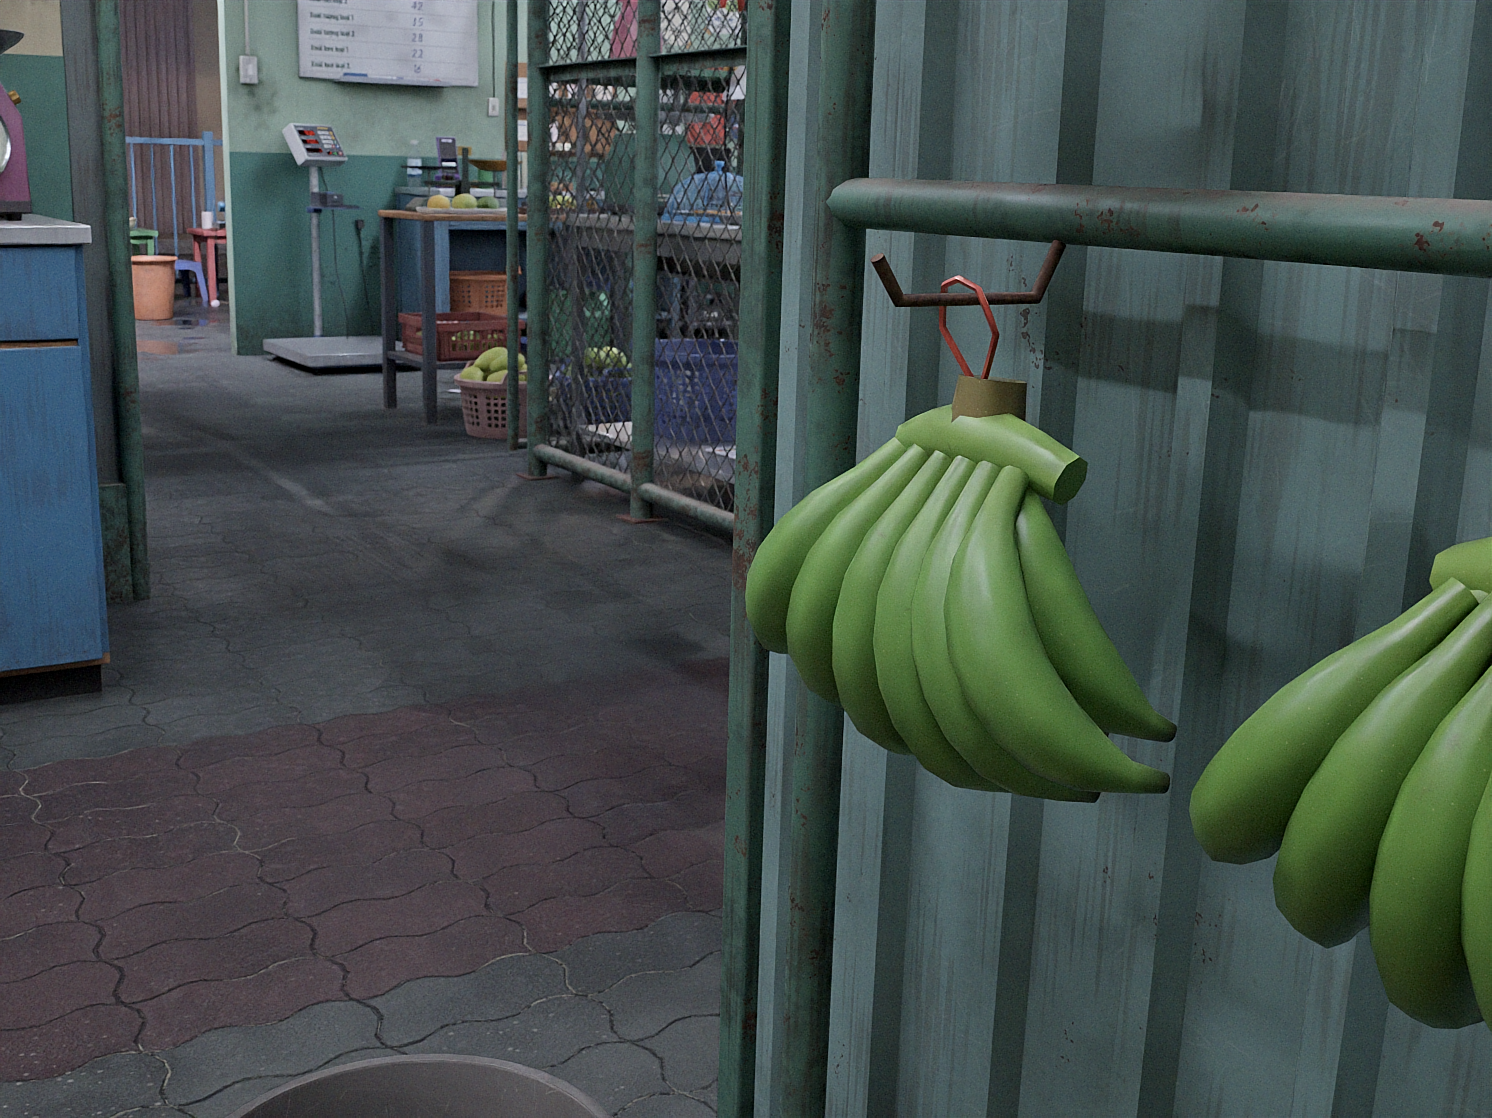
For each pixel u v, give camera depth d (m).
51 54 3.021
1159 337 0.737
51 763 2.389
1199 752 0.736
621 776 2.414
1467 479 0.611
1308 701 0.469
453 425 5.627
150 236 10.004
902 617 0.634
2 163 2.573
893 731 0.683
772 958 1.066
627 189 4.374
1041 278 0.664
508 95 4.621
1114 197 0.632
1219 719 0.730
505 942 1.884
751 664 1.039
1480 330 0.598
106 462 3.243
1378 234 0.528
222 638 3.045
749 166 0.979
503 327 5.714
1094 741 0.584
